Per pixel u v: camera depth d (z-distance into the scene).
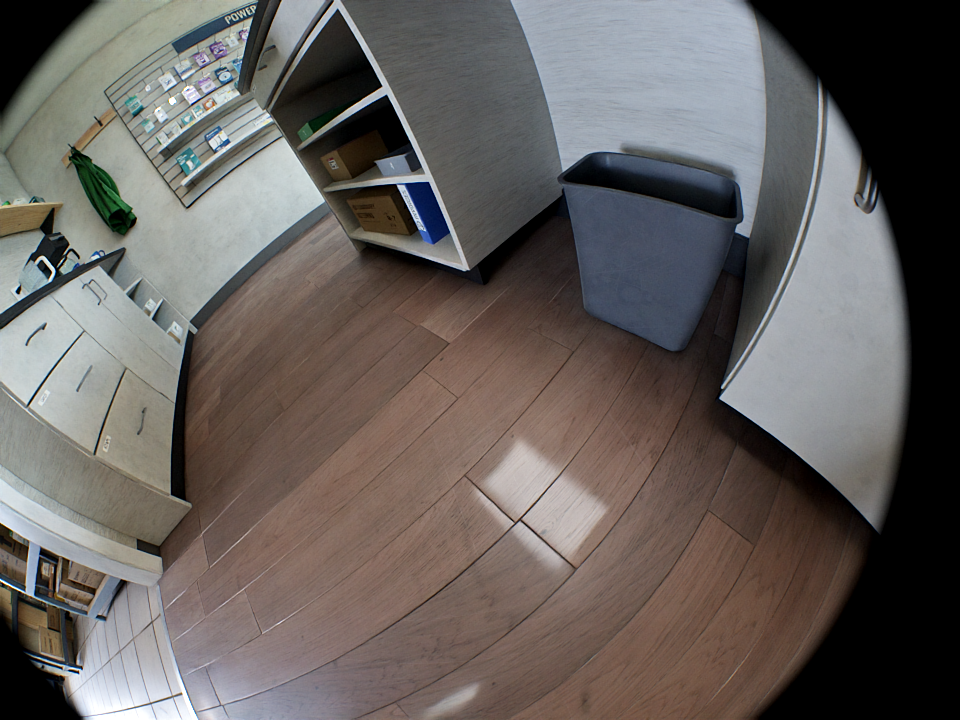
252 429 0.797
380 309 0.885
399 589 0.393
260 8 0.215
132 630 0.422
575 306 0.600
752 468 0.246
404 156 0.543
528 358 0.573
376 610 0.378
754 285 0.244
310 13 0.232
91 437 0.447
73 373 0.474
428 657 0.300
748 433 0.278
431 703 0.241
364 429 0.631
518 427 0.497
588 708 0.158
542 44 0.385
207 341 1.525
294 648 0.355
